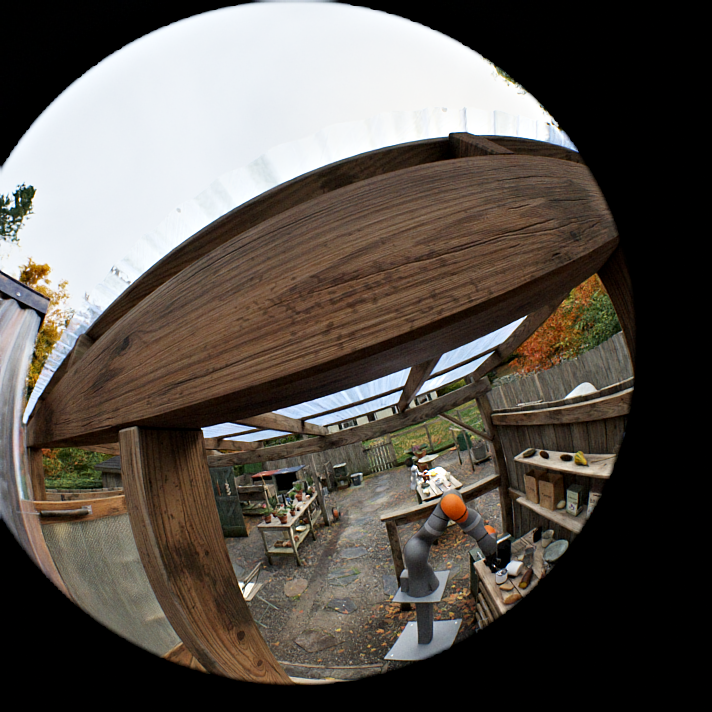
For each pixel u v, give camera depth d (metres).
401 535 2.394
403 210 0.117
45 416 0.320
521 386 3.979
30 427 0.504
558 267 0.064
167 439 0.168
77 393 0.220
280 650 0.593
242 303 0.137
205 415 0.147
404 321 0.096
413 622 0.631
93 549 0.432
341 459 7.397
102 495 1.349
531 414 0.785
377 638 0.582
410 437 11.607
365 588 1.427
